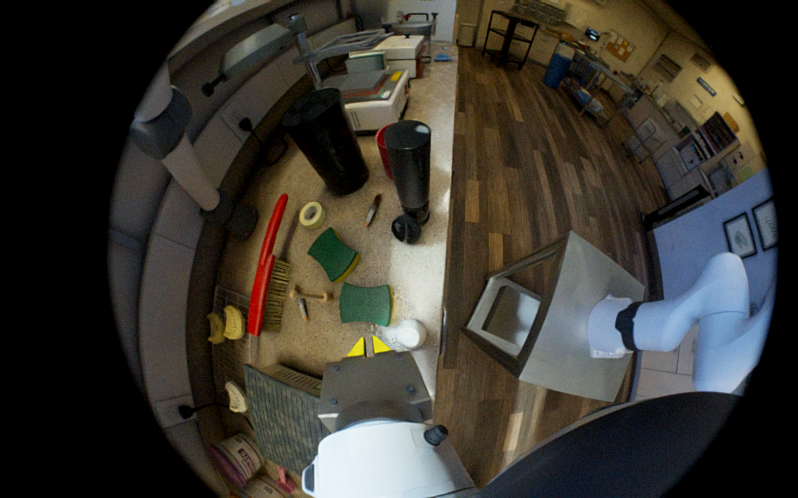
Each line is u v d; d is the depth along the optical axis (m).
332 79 0.361
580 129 1.957
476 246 1.316
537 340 0.367
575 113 2.106
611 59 1.968
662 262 1.286
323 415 0.083
